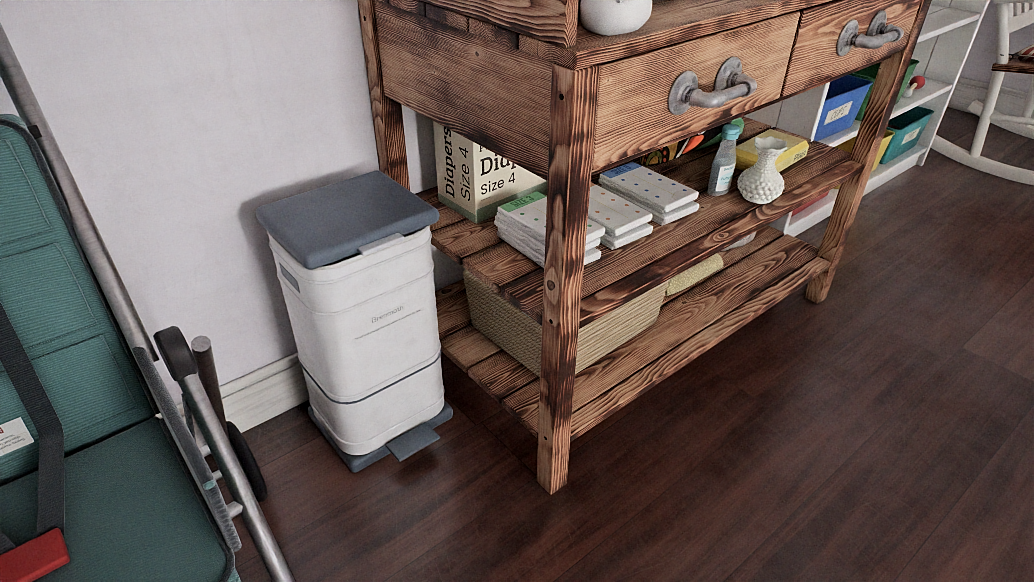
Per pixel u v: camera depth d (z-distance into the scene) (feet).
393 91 3.920
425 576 3.798
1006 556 3.912
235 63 3.542
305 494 4.254
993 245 6.759
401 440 4.421
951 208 7.397
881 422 4.776
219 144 3.686
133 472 2.557
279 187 4.039
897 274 6.325
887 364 5.283
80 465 2.564
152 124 3.419
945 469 4.433
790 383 5.102
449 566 3.849
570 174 2.907
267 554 2.622
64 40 3.020
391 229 3.608
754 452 4.547
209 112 3.573
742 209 4.530
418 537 4.003
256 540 2.620
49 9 2.933
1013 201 7.537
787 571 3.830
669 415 4.826
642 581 3.777
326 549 3.936
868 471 4.418
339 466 4.438
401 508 4.170
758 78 3.552
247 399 4.571
